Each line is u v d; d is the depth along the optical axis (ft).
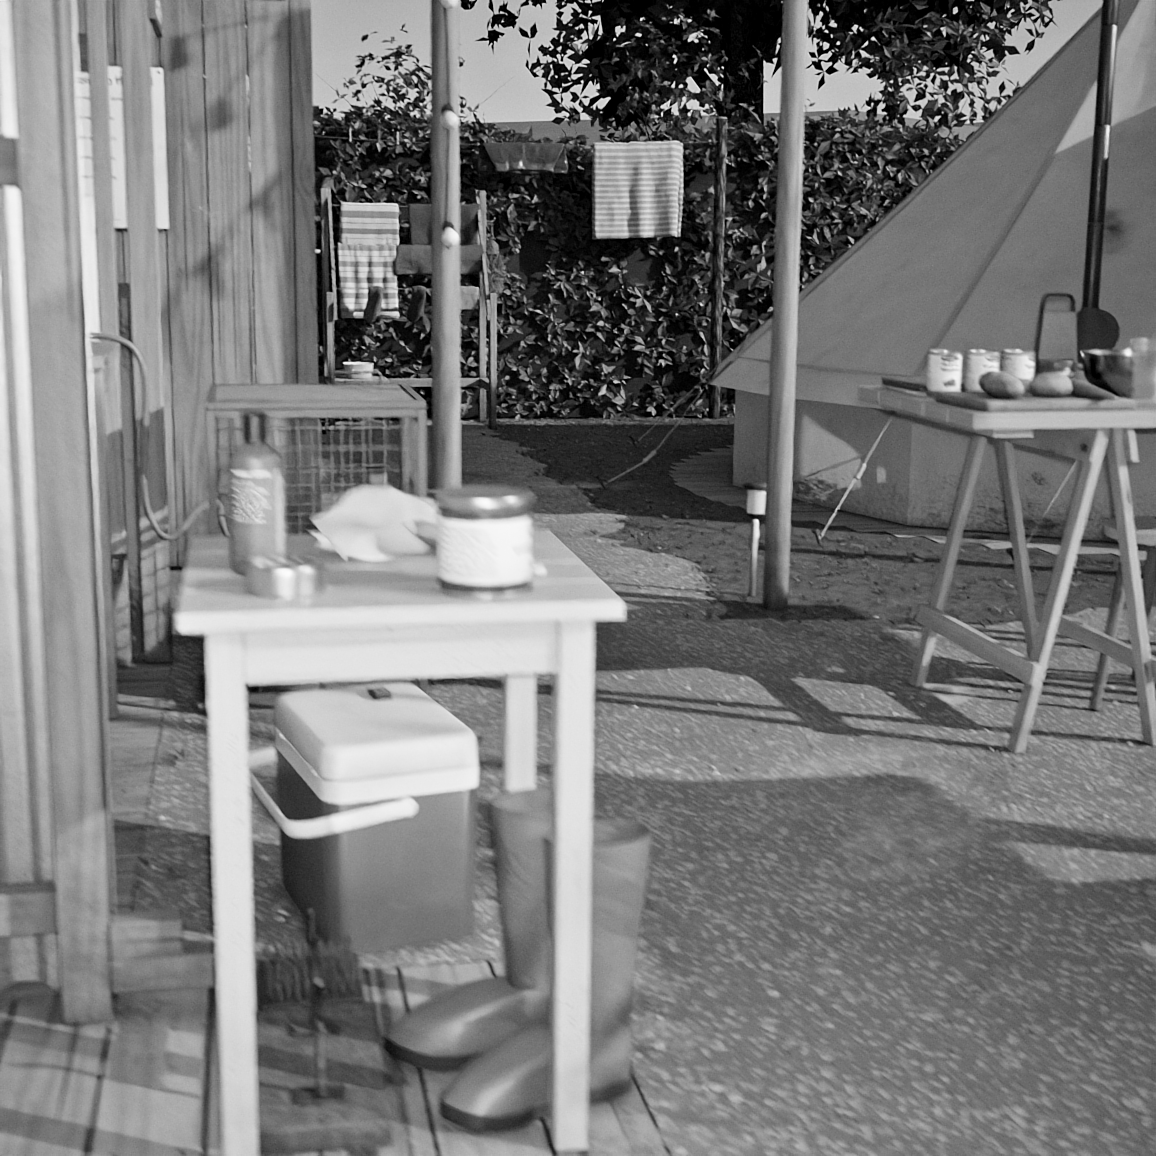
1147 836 10.636
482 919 9.218
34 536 7.764
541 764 11.961
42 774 7.980
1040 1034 7.945
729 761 12.079
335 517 7.270
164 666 14.586
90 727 7.684
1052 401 11.867
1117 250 22.289
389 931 8.786
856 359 23.100
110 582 12.781
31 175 7.187
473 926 9.123
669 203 34.291
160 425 14.306
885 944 8.948
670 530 21.752
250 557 6.769
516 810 7.402
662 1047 7.768
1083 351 13.150
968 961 8.747
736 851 10.293
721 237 34.820
